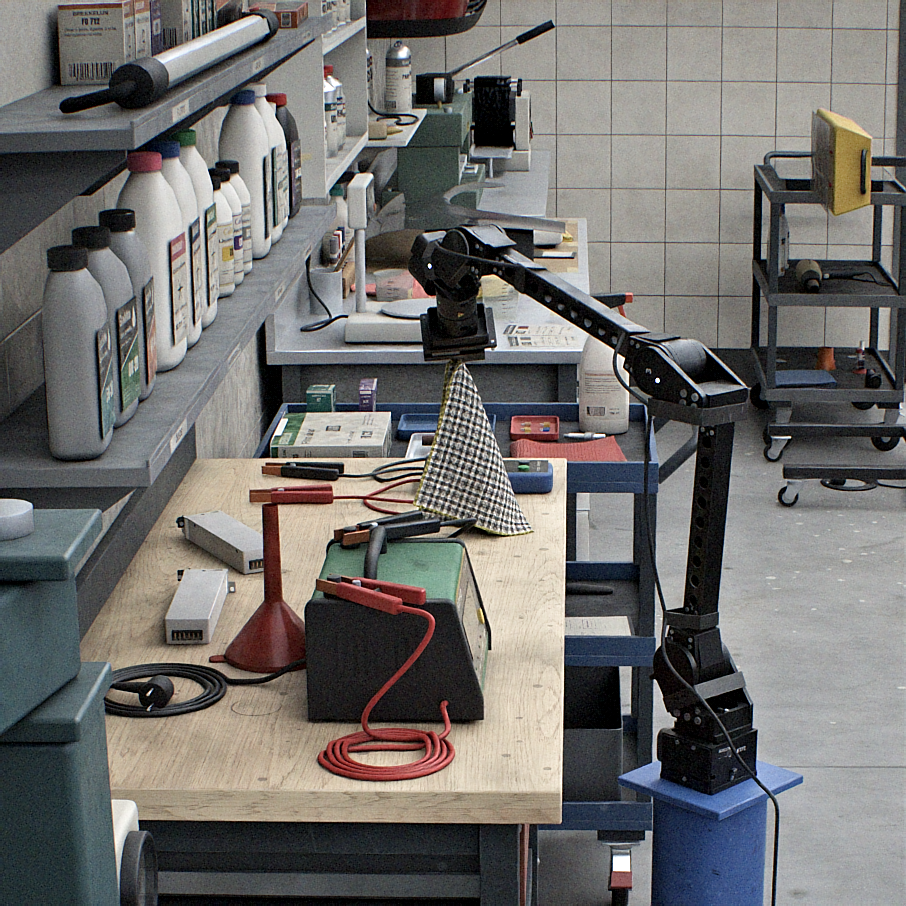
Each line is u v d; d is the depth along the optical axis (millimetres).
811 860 4417
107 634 2964
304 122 4535
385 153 7357
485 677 2797
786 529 6598
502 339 4772
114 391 2505
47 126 2290
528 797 2459
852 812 4637
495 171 7462
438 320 3189
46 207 2348
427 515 3339
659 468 3932
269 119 3690
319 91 4512
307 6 4020
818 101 7996
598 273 8246
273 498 3553
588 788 4148
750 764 2975
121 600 3101
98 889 1593
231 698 2734
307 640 2613
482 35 7957
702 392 2785
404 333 4714
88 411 2373
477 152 7359
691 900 2976
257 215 3590
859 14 7881
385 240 6067
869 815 4622
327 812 2474
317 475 3690
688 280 8243
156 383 2752
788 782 2970
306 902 2632
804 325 8285
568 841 4516
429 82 6650
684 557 6337
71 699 1543
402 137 5647
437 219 5670
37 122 2334
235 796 2471
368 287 5336
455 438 3309
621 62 7974
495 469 3345
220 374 2837
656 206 8152
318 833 2536
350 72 5455
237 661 2831
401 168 6471
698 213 8155
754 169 7782
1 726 1463
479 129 7442
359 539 2798
